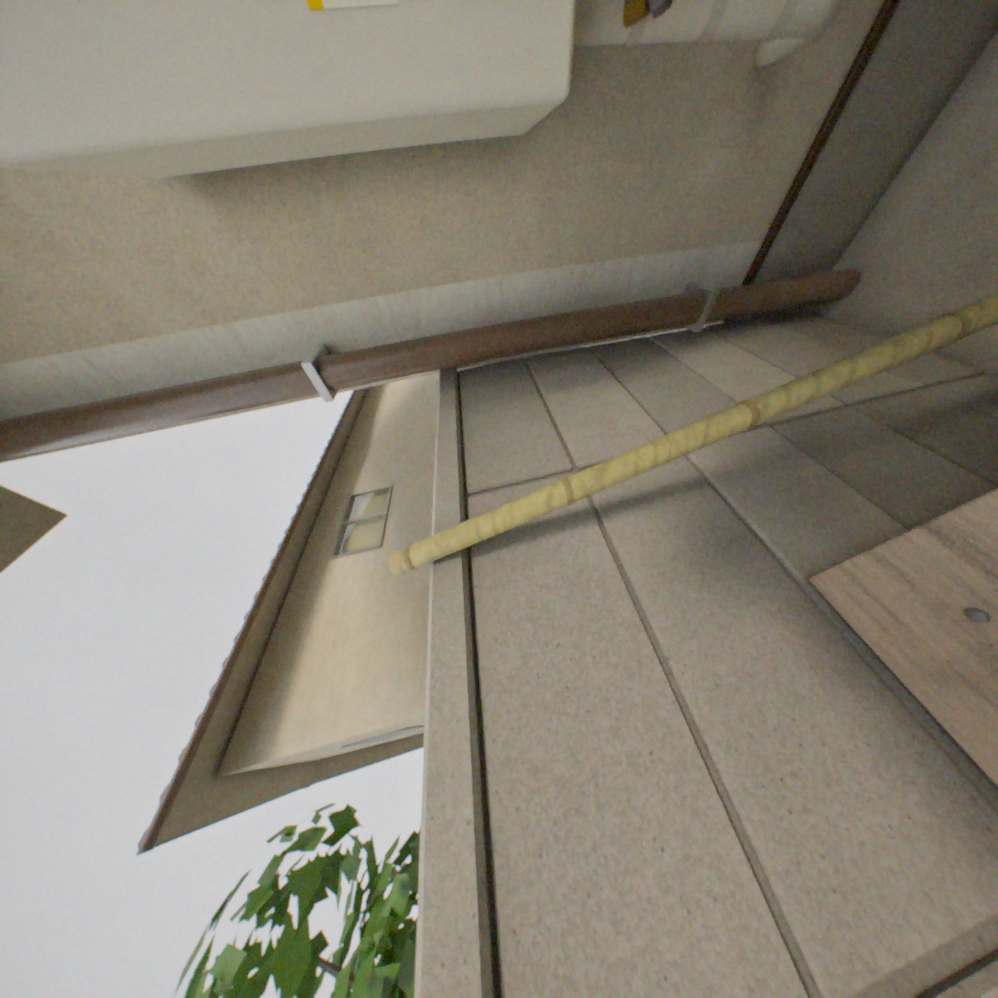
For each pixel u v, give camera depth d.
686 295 0.521
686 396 0.444
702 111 0.381
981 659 0.138
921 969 0.122
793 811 0.153
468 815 0.156
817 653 0.202
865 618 0.184
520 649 0.221
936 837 0.142
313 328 0.464
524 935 0.135
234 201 0.342
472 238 0.428
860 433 0.355
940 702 0.155
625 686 0.199
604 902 0.139
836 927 0.128
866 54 0.366
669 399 0.442
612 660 0.211
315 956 1.103
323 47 0.173
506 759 0.179
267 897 1.155
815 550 0.254
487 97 0.204
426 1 0.170
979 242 0.421
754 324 0.620
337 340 0.486
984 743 0.141
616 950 0.130
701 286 0.528
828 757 0.166
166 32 0.157
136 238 0.343
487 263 0.457
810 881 0.137
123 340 0.412
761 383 0.454
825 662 0.197
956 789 0.152
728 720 0.182
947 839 0.141
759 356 0.522
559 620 0.233
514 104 0.213
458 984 0.122
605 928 0.134
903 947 0.123
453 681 0.201
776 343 0.548
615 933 0.133
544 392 0.485
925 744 0.165
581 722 0.188
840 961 0.122
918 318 0.494
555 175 0.396
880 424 0.364
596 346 0.602
